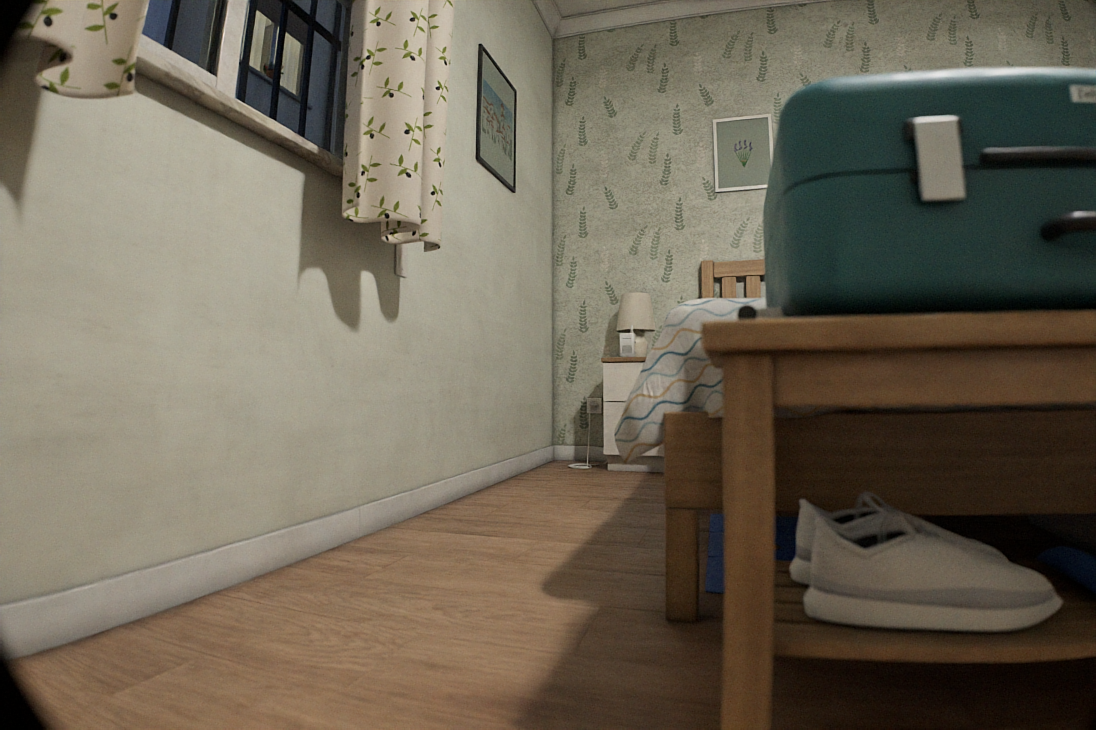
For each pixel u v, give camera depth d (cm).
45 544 70.8
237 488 107.5
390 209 127.4
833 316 50.5
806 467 86.7
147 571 86.2
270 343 117.3
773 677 71.1
